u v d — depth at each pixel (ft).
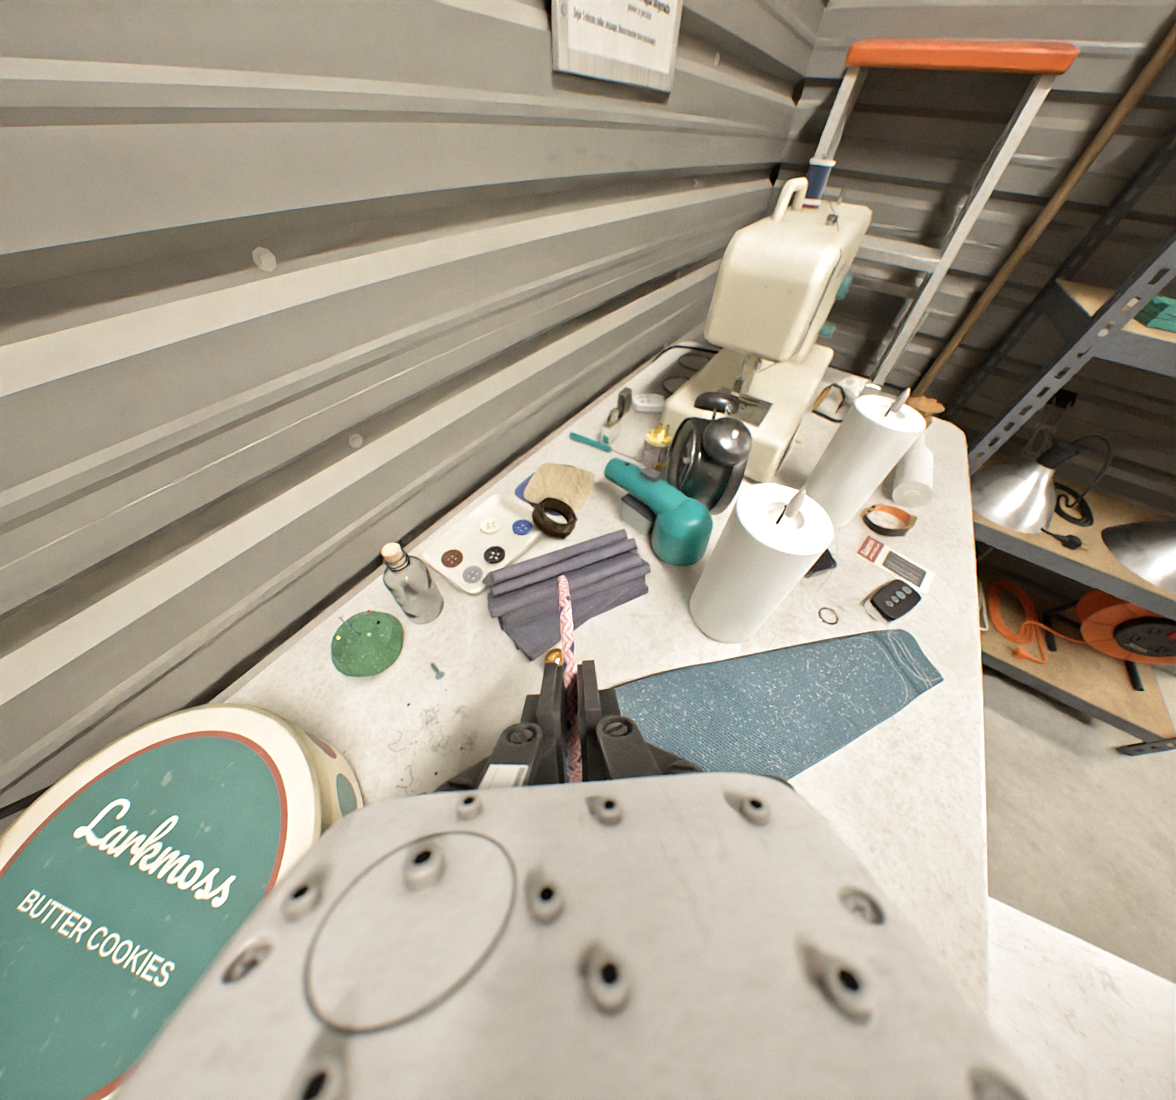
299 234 0.821
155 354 0.679
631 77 1.287
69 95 0.483
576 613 1.181
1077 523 2.775
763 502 0.945
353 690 1.073
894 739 1.032
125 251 0.612
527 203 1.290
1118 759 3.131
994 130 2.345
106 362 0.632
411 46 0.776
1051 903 2.497
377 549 1.371
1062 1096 0.896
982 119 2.353
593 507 1.602
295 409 0.932
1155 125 2.033
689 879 0.167
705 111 1.809
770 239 1.178
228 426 0.826
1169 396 2.597
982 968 0.731
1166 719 2.997
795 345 1.308
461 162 0.984
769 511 0.960
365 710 1.039
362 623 1.083
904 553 1.497
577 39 1.062
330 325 0.912
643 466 1.795
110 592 0.817
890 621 1.248
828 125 2.474
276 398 0.880
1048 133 2.233
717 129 1.971
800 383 1.895
